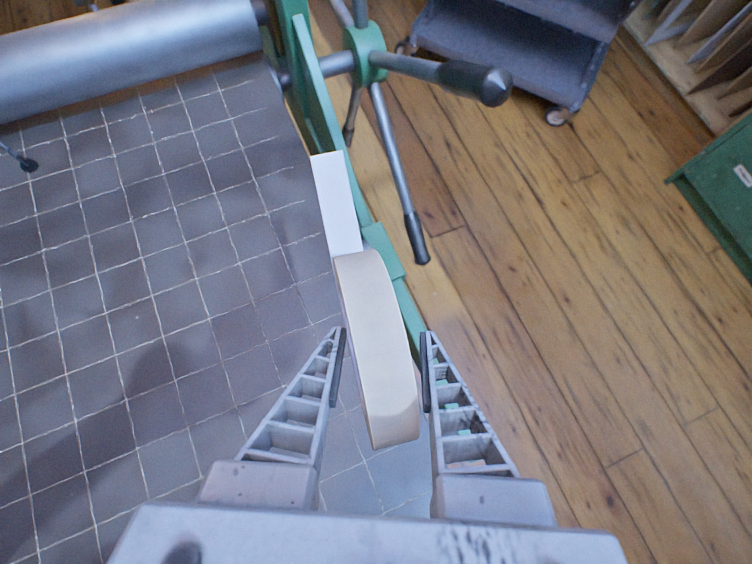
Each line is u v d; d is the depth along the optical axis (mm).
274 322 428
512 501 89
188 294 435
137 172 482
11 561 351
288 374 411
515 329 1319
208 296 435
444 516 86
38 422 388
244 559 65
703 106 1541
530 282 1375
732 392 1276
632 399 1259
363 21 584
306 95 540
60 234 453
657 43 1642
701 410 1255
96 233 454
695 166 1391
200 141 500
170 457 382
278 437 109
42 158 484
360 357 119
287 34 459
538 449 1201
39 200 465
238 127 509
